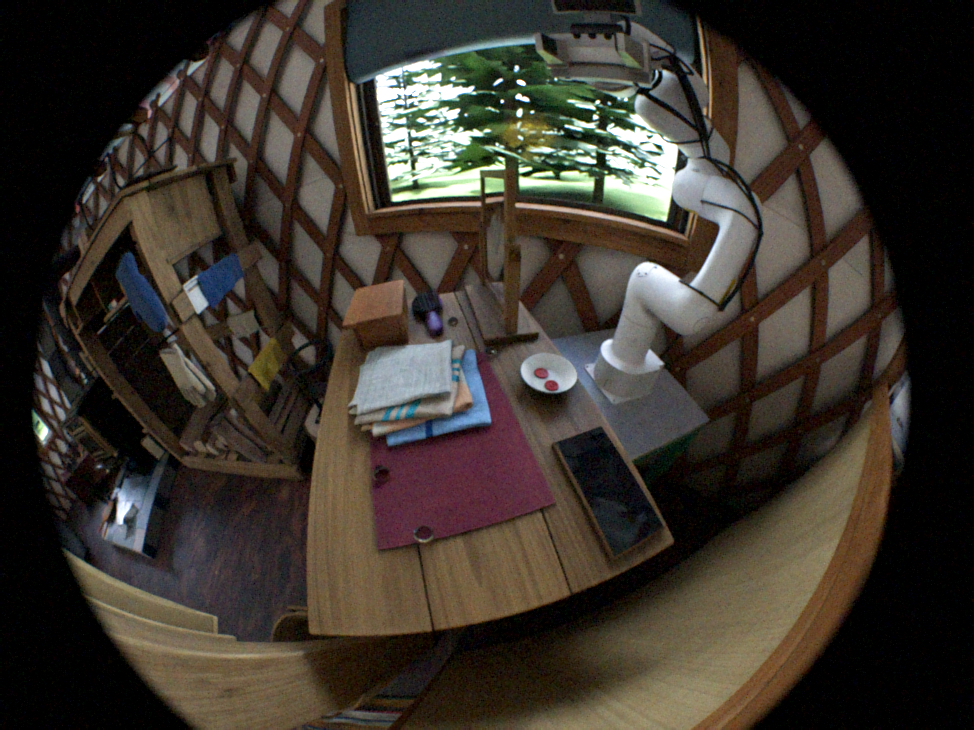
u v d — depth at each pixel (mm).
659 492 1023
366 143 589
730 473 791
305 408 1368
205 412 1287
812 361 367
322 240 883
